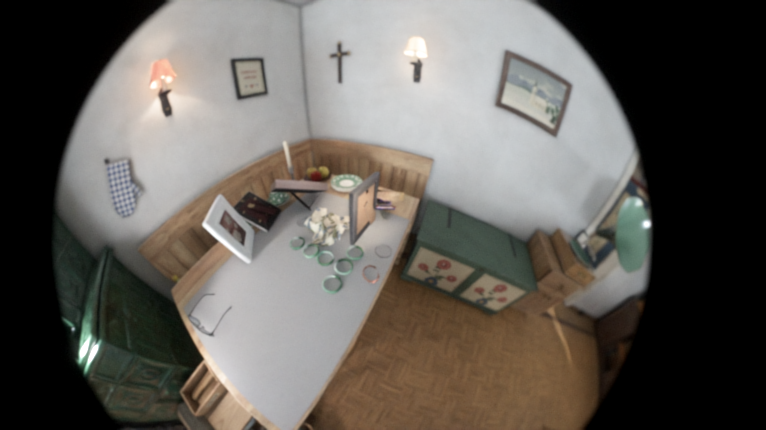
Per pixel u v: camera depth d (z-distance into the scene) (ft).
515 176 2.539
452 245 3.028
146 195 1.467
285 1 1.157
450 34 1.289
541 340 2.478
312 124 4.446
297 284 1.740
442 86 2.238
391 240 2.198
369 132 3.875
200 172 2.374
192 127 1.791
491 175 2.919
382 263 1.941
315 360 1.204
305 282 1.761
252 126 2.966
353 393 2.540
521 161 2.248
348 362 3.028
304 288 1.709
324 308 1.560
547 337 2.454
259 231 2.328
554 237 2.302
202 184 2.519
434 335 3.346
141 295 1.332
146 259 1.691
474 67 1.587
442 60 1.814
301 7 1.530
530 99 1.294
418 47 1.556
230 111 2.304
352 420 2.109
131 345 0.556
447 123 2.763
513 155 2.301
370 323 3.667
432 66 2.013
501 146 2.367
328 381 1.082
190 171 2.162
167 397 0.772
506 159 2.464
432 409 2.121
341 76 2.977
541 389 1.462
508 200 2.980
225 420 1.048
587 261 1.290
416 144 3.500
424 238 3.164
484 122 2.277
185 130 1.696
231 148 2.786
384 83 2.760
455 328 3.397
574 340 1.850
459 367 2.696
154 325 1.227
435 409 2.107
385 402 2.371
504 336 2.960
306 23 1.952
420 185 4.031
